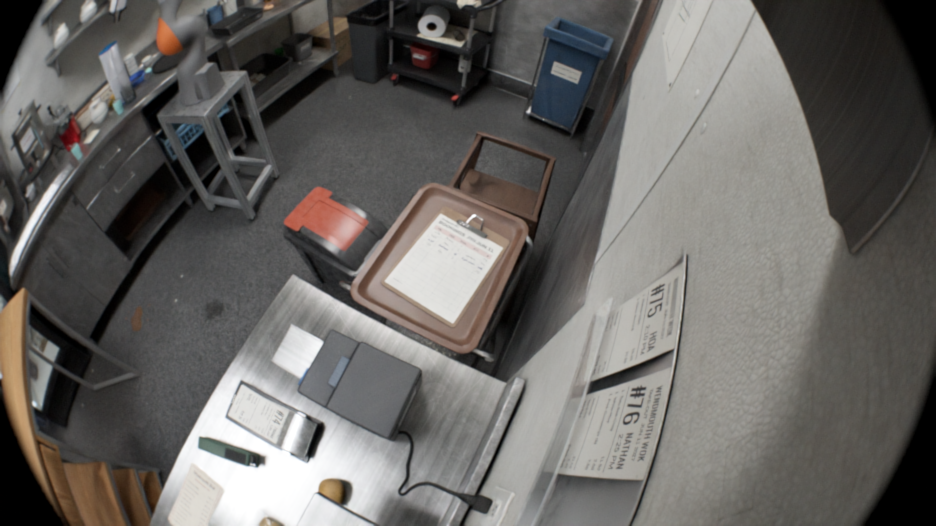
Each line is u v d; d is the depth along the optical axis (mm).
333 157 2251
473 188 1552
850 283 81
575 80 2244
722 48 297
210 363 1431
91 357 1223
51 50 540
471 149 1378
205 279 1667
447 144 2423
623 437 216
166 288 1590
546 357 671
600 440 241
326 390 602
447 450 672
